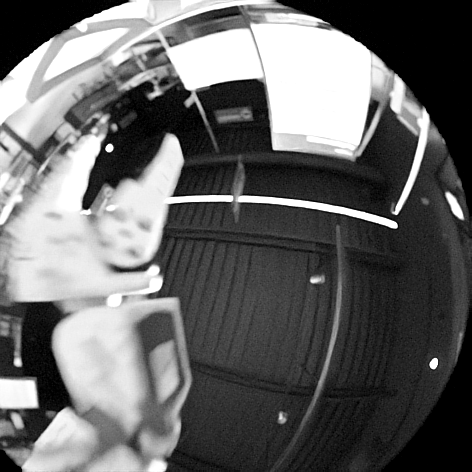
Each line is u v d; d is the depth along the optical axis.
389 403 0.897
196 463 2.045
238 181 2.584
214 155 3.889
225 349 3.187
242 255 3.817
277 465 0.734
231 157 3.721
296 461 1.443
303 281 3.131
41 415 2.450
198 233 4.059
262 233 3.182
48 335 5.017
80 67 0.131
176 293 4.008
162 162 0.074
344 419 1.537
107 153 6.640
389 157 1.733
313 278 1.434
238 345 3.189
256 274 3.492
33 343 4.167
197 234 4.248
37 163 3.435
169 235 4.570
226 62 0.922
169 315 0.056
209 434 2.499
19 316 3.625
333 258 2.939
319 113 0.466
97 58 0.145
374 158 2.506
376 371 1.690
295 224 3.579
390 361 1.537
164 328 0.051
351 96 0.253
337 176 3.461
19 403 0.516
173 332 0.056
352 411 1.567
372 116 1.608
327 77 0.238
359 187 3.100
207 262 3.992
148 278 0.050
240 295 3.468
